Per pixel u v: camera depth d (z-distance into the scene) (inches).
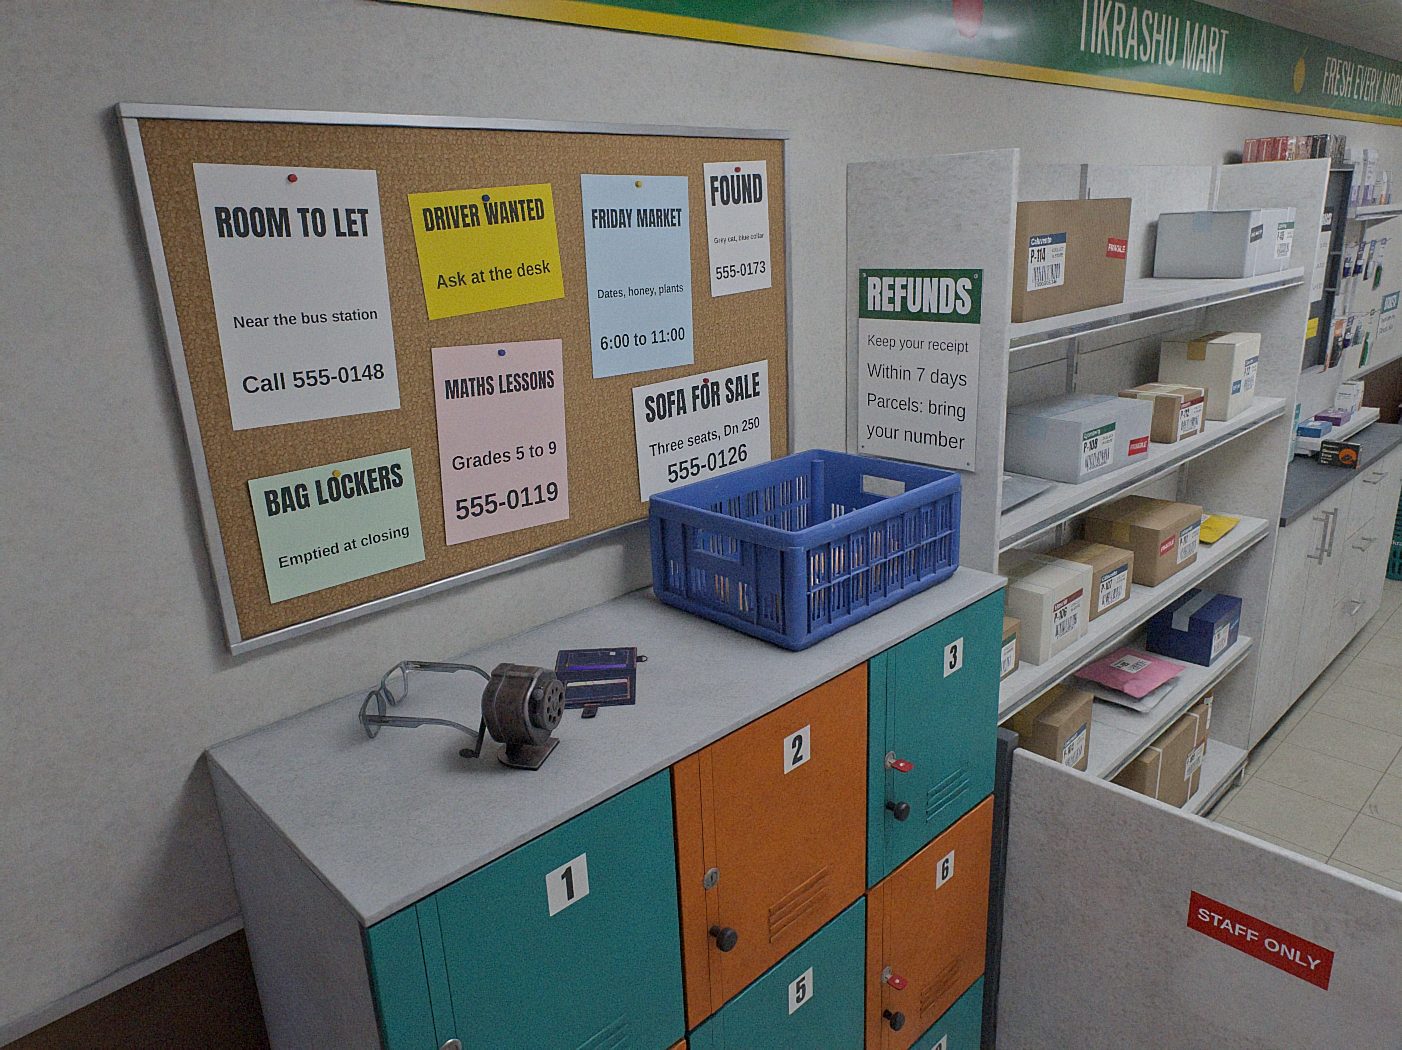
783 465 64.65
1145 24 93.29
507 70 48.59
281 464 44.00
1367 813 115.97
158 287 39.08
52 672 39.67
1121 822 63.42
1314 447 136.72
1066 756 85.92
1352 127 144.66
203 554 42.88
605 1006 42.17
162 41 38.19
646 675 49.45
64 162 36.74
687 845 43.95
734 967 48.22
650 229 56.01
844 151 67.21
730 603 54.12
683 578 56.22
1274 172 103.65
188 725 43.82
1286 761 127.37
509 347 50.98
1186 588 97.02
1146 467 84.15
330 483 45.64
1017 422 81.30
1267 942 58.17
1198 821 59.66
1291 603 123.15
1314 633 134.58
